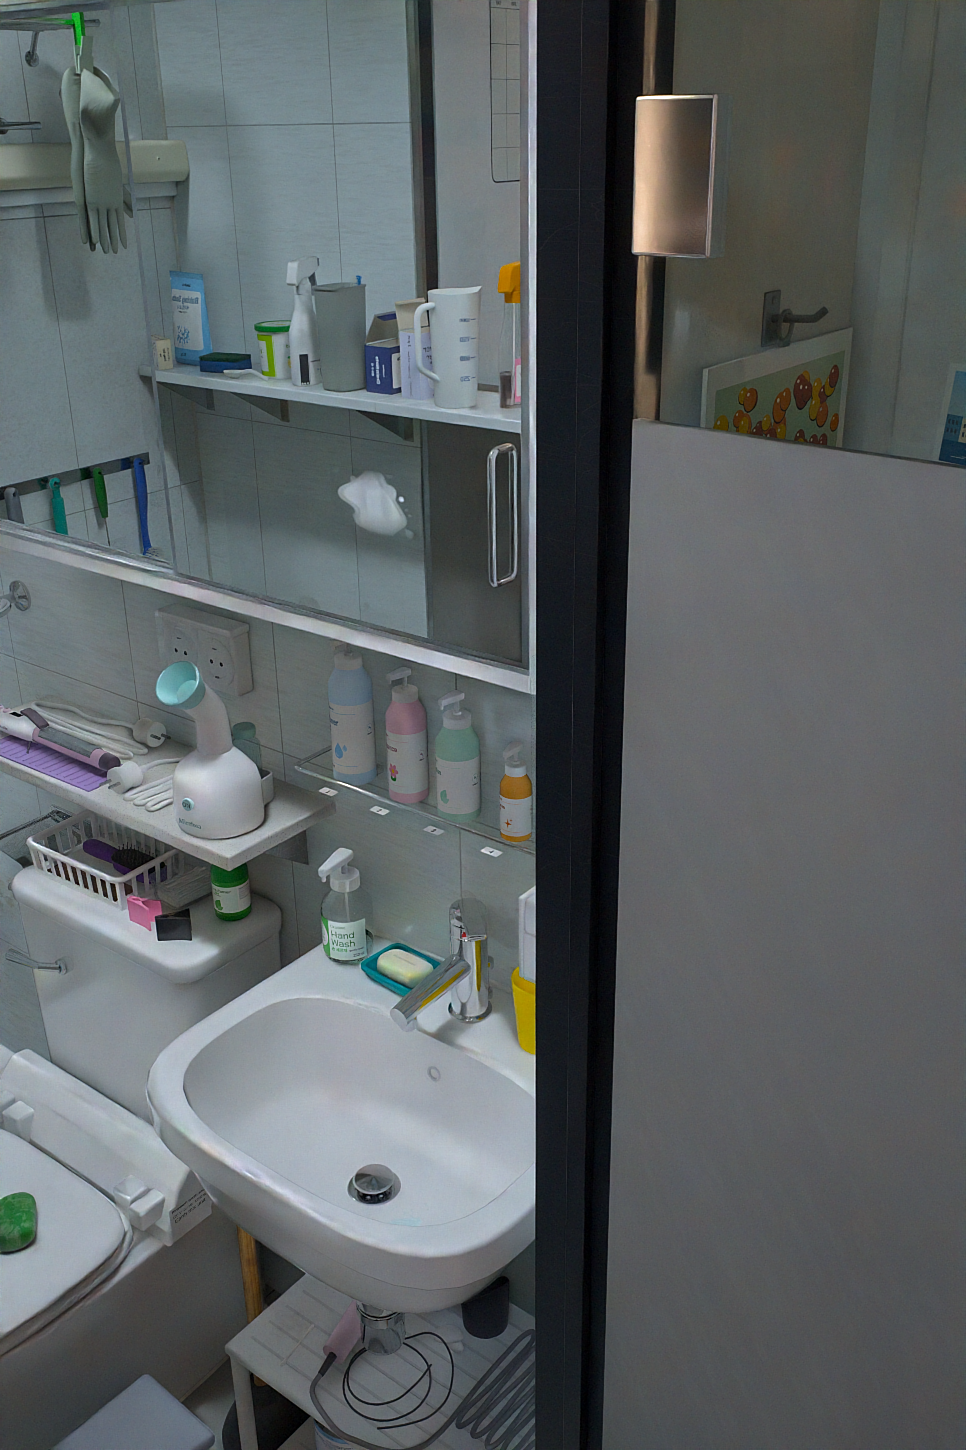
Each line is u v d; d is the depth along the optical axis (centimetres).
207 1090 158.9
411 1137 162.3
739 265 96.8
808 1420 107.3
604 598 97.0
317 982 169.0
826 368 108.6
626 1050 108.1
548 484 96.9
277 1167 158.5
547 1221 124.9
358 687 155.8
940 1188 91.3
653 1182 110.9
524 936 121.1
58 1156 197.3
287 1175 157.4
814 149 101.5
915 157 105.5
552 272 90.9
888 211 108.1
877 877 86.8
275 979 169.7
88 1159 193.4
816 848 89.3
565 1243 124.3
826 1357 103.8
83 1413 190.7
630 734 97.2
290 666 172.3
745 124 92.8
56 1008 201.1
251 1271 189.0
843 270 110.5
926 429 112.8
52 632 204.0
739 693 89.6
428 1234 130.4
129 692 196.6
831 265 108.5
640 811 98.9
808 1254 101.6
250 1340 178.1
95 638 197.4
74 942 190.3
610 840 104.5
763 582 85.6
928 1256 93.9
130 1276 182.6
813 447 80.3
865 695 83.2
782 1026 96.2
